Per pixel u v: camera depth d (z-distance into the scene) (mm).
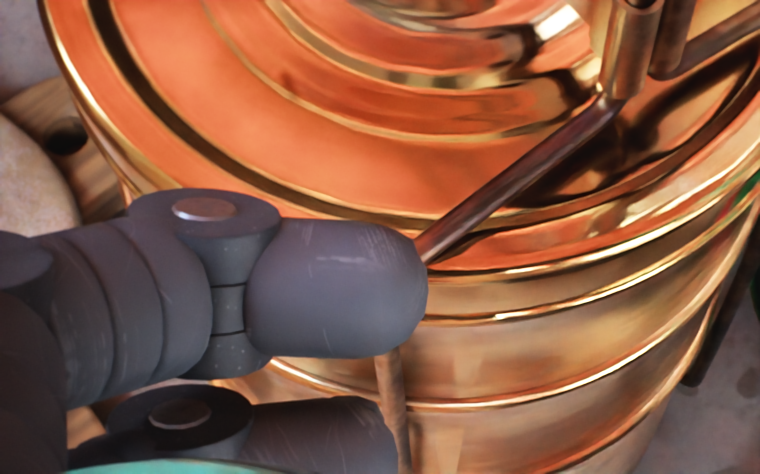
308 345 192
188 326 180
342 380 270
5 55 466
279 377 284
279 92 229
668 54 215
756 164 227
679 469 425
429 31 233
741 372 437
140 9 234
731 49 236
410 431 291
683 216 222
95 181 430
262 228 186
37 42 468
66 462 142
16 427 132
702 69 234
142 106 224
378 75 230
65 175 431
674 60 217
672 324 281
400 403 251
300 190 223
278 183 223
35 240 171
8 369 141
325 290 188
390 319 191
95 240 174
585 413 302
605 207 221
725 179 224
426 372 259
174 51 231
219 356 189
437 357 252
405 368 258
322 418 196
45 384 148
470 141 227
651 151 228
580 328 252
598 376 277
